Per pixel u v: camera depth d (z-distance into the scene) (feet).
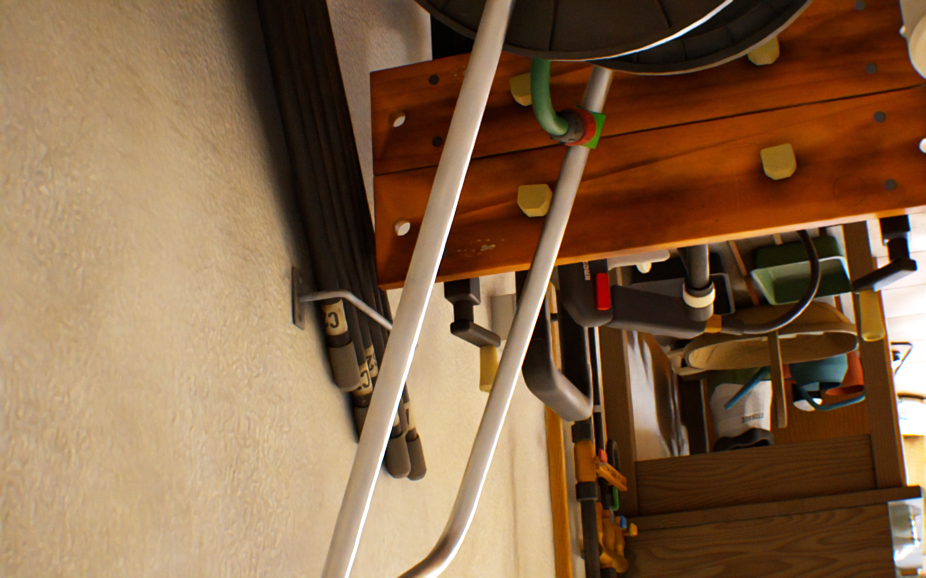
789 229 4.807
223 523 4.136
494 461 7.019
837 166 4.774
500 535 6.948
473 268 5.050
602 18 3.653
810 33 4.932
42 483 3.262
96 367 3.564
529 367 5.705
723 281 10.262
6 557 3.081
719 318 5.909
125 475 3.634
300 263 4.977
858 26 4.888
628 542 8.945
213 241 4.343
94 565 3.429
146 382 3.818
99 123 3.758
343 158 5.037
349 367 5.053
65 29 3.641
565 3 3.684
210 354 4.212
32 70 3.462
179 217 4.138
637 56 4.493
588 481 8.084
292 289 4.876
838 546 8.568
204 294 4.234
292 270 4.890
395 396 3.838
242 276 4.494
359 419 5.216
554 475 7.332
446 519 6.142
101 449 3.536
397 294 5.916
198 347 4.141
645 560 8.883
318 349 5.014
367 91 5.946
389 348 3.812
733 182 4.864
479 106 3.668
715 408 12.225
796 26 4.954
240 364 4.397
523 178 5.091
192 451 4.019
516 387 7.635
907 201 4.672
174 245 4.081
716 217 4.847
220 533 4.106
